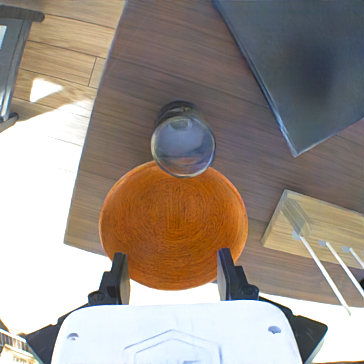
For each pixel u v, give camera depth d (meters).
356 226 0.337
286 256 0.357
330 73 0.282
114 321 0.138
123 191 0.290
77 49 1.115
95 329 0.133
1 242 1.362
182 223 0.327
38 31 1.078
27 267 1.412
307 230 0.276
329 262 0.365
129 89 0.289
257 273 0.363
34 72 1.130
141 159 0.312
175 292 1.489
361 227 0.338
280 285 0.371
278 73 0.281
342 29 0.268
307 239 0.338
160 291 1.483
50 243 1.373
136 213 0.315
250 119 0.304
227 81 0.291
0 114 1.034
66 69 1.137
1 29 0.896
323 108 0.293
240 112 0.301
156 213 0.322
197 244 0.324
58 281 1.443
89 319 0.139
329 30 0.268
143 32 0.273
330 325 1.643
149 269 0.311
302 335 0.152
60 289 1.459
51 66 1.128
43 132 1.210
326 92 0.288
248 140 0.311
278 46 0.272
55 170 1.264
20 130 1.201
